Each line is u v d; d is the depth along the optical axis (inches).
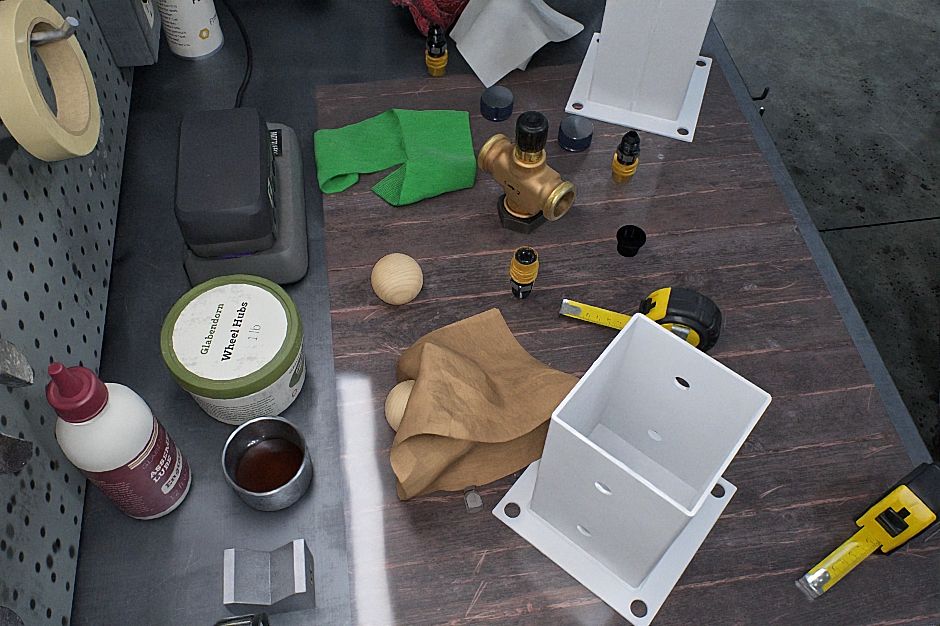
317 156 34.19
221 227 26.81
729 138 35.97
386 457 27.26
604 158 35.15
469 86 37.56
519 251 29.09
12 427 21.31
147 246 32.10
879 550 25.80
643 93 35.49
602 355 21.43
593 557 25.25
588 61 38.48
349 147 34.86
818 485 26.98
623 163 33.42
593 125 36.27
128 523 25.90
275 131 33.13
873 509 25.14
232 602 22.73
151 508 25.06
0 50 19.90
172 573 25.05
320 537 25.76
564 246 32.41
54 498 23.33
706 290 31.34
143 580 24.92
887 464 27.44
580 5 41.14
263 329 26.31
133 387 28.61
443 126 35.73
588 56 38.69
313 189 33.93
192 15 36.40
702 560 25.52
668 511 19.58
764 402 20.74
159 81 37.44
